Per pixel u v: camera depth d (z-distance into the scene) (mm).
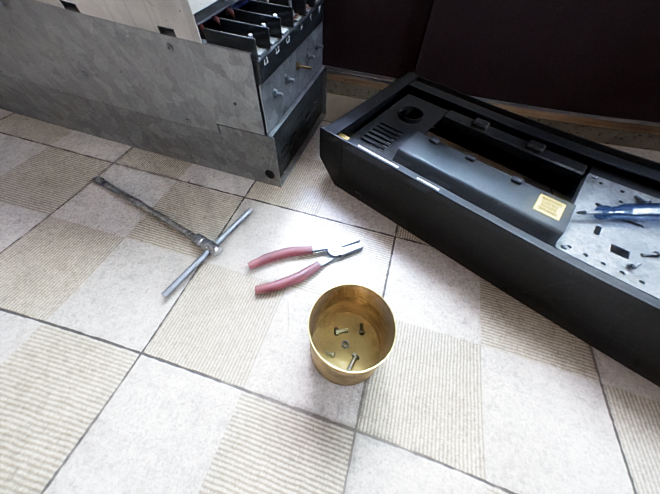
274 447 325
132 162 592
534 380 378
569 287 371
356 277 456
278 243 488
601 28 546
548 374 383
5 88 605
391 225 521
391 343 311
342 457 322
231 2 427
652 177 470
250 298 428
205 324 403
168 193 545
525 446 336
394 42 666
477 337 407
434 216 449
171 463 315
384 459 323
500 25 576
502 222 404
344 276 456
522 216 407
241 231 500
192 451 321
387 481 312
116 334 391
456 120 580
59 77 523
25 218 498
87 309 410
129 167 583
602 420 357
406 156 477
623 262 392
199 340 390
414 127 566
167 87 457
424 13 609
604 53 570
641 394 376
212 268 455
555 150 550
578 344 408
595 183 483
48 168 570
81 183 551
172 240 483
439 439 336
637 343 362
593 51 572
